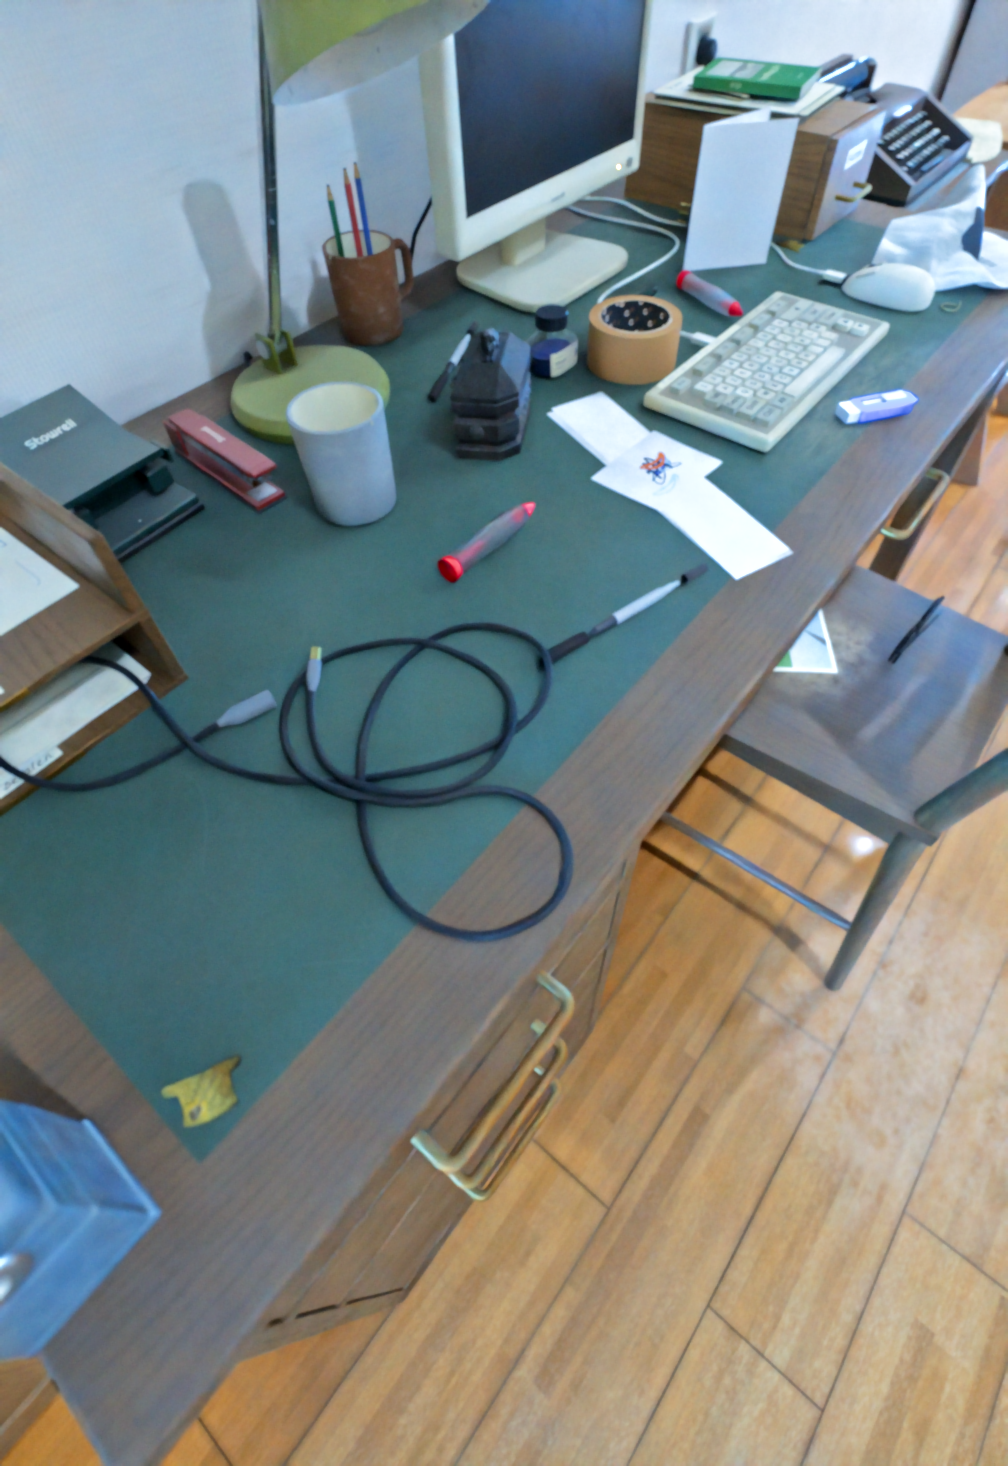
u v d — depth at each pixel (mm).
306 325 897
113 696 518
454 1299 905
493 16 687
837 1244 930
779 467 686
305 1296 455
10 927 428
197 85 680
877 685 901
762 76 961
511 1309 898
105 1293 324
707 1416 836
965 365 792
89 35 602
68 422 629
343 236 810
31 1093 374
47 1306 296
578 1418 838
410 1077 374
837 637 952
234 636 568
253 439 734
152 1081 376
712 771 1367
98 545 435
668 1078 1051
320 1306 513
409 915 423
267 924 425
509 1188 974
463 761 492
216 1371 309
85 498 591
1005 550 1723
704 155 852
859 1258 921
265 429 719
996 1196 957
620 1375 859
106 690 522
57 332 690
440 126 709
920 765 829
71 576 504
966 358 801
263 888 439
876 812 802
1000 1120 1010
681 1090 1041
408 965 409
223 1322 317
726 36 1264
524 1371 863
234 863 450
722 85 964
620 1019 1102
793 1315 889
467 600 586
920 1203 954
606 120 876
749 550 614
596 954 724
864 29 1642
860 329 797
